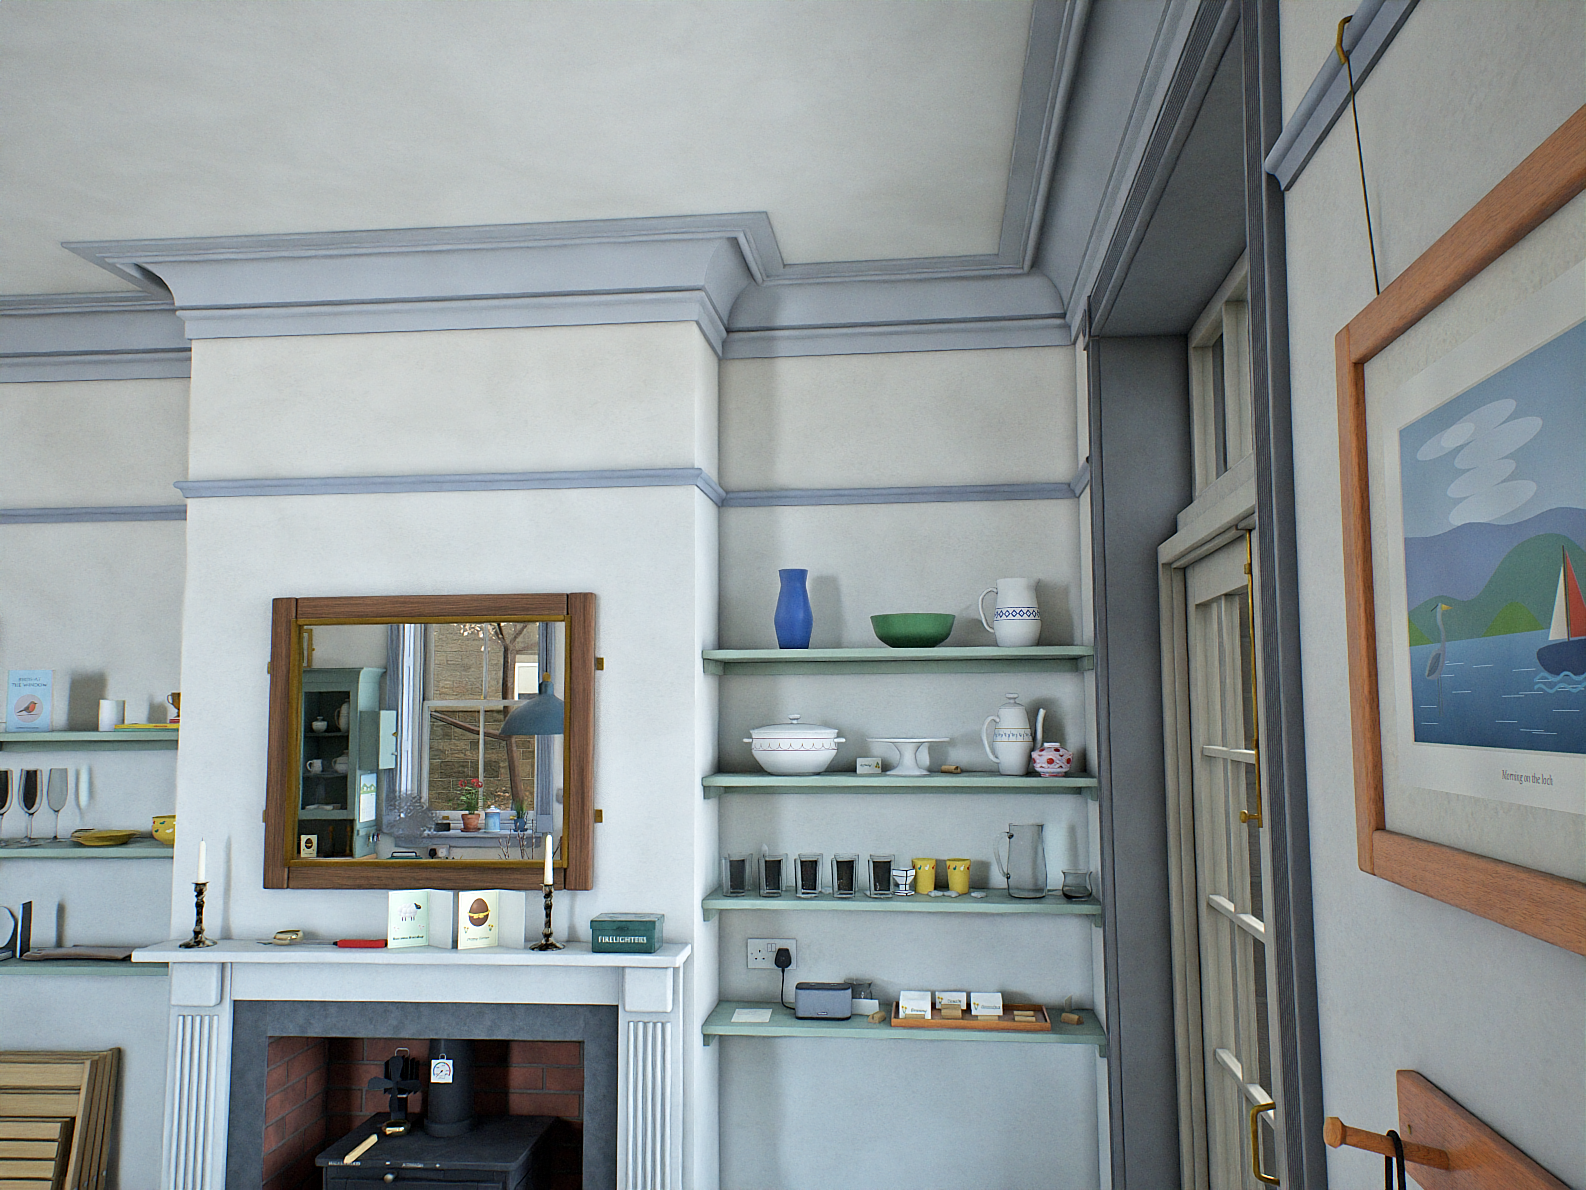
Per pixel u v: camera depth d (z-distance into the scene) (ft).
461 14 7.875
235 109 9.114
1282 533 5.061
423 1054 12.655
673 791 11.396
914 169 10.121
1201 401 10.499
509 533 11.781
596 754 11.507
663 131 9.437
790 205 10.818
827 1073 12.311
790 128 9.398
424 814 11.586
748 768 12.651
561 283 11.805
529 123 9.307
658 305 11.753
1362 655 4.023
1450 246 3.305
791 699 12.660
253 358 12.225
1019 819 12.302
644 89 8.806
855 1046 12.301
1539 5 3.046
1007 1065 12.123
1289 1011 5.042
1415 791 3.716
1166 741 10.325
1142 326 10.499
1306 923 4.927
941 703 12.483
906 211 10.967
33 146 9.735
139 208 10.893
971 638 12.503
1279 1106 7.686
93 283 12.781
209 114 9.193
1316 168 4.749
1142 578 10.593
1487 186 3.318
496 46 8.245
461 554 11.818
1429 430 3.566
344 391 12.089
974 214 11.047
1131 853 10.416
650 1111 11.045
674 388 11.715
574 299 11.793
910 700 12.521
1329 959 4.739
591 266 11.731
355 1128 12.071
